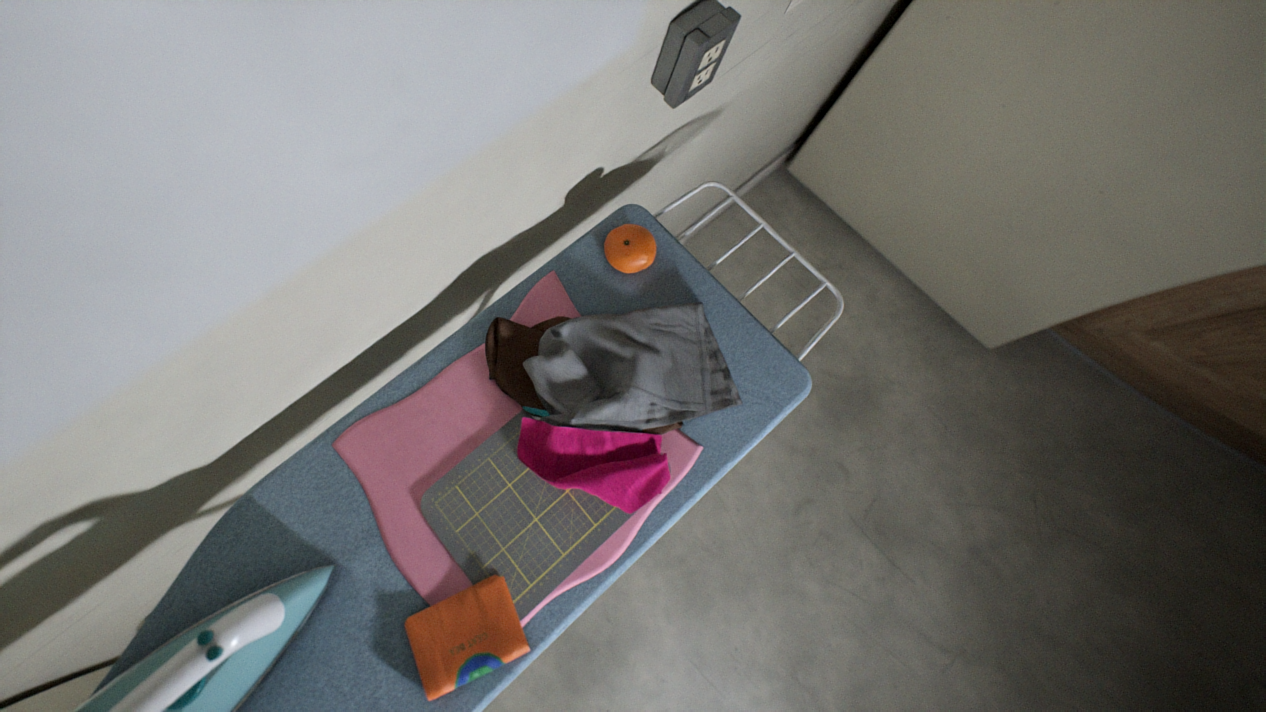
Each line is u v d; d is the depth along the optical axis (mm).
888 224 1787
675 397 864
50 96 170
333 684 736
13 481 577
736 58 1010
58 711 1031
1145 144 1243
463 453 832
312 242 302
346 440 832
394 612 764
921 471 1698
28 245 201
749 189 1960
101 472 664
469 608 762
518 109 337
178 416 682
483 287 1025
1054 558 1638
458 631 750
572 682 1494
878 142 1653
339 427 839
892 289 1884
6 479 569
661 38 773
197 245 251
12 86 163
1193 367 1594
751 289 953
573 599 776
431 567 782
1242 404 1591
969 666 1545
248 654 687
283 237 284
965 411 1760
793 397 876
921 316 1856
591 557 793
